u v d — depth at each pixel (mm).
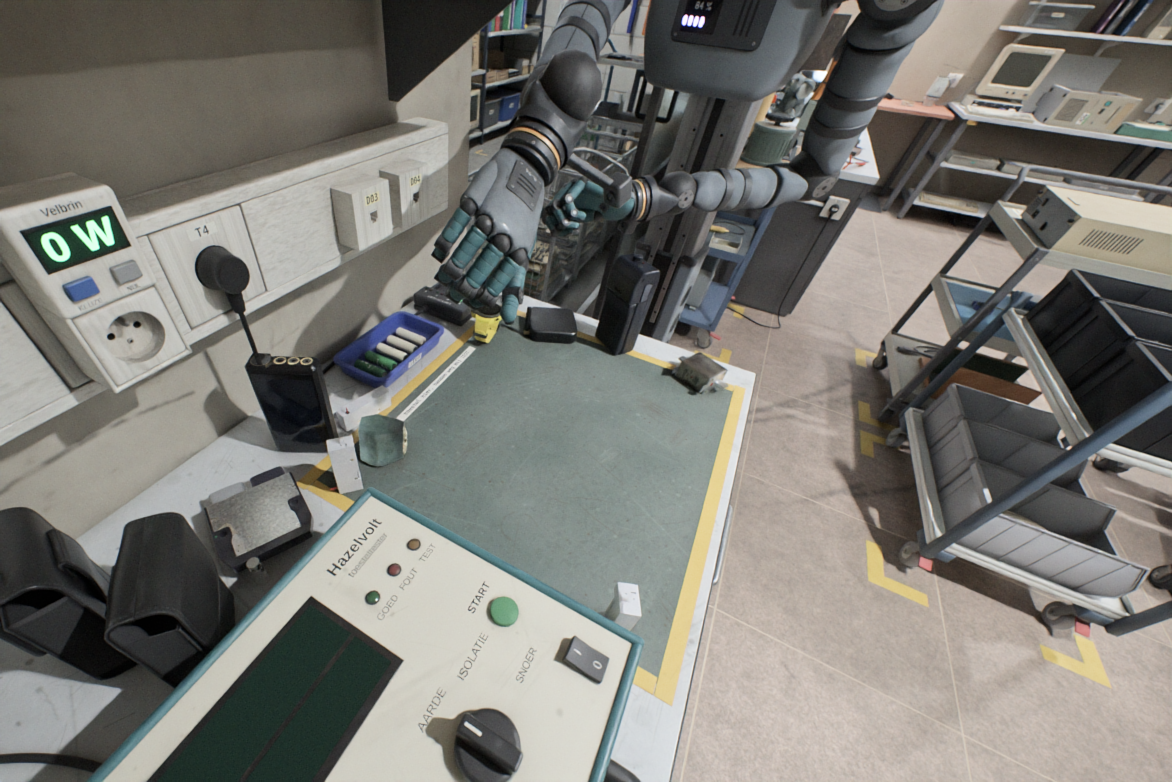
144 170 370
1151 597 1410
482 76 4253
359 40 497
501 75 4524
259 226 420
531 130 403
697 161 852
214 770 239
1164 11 2930
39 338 309
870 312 2611
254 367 435
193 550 314
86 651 318
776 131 1635
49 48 298
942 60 3616
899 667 1215
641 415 606
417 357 643
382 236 529
